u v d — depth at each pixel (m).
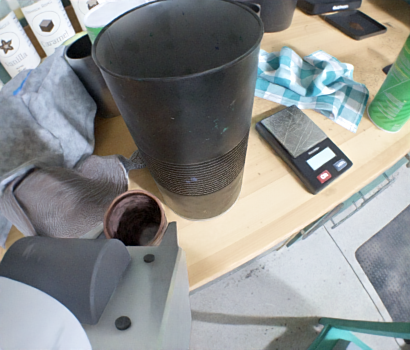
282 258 1.096
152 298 0.092
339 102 0.344
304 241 1.127
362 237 1.105
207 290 1.049
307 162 0.288
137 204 0.234
